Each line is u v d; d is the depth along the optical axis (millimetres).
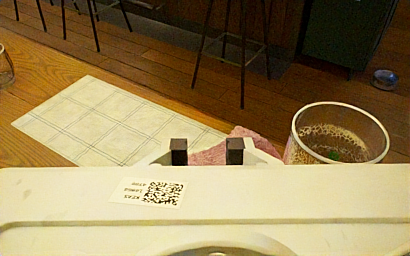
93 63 2587
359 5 2074
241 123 2082
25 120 607
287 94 2287
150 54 2674
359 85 2353
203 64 2564
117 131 584
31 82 693
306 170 148
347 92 2297
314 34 2334
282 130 2034
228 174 146
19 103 644
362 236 116
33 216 123
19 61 751
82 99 650
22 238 117
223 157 493
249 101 2237
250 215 122
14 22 3098
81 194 135
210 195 133
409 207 125
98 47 2685
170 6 2907
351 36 2205
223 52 2486
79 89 673
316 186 138
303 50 2447
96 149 554
